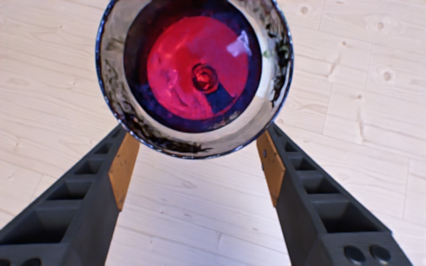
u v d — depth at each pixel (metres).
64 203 0.070
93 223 0.071
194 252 0.353
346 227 0.077
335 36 0.439
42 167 0.393
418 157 0.378
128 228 0.365
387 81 0.413
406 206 0.360
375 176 0.373
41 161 0.396
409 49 0.427
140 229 0.364
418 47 0.427
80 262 0.063
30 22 0.468
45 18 0.469
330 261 0.058
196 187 0.377
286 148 0.103
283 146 0.104
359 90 0.410
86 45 0.451
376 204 0.362
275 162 0.095
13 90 0.431
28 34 0.461
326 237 0.063
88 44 0.451
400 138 0.387
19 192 0.384
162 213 0.369
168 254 0.354
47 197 0.072
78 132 0.407
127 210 0.372
